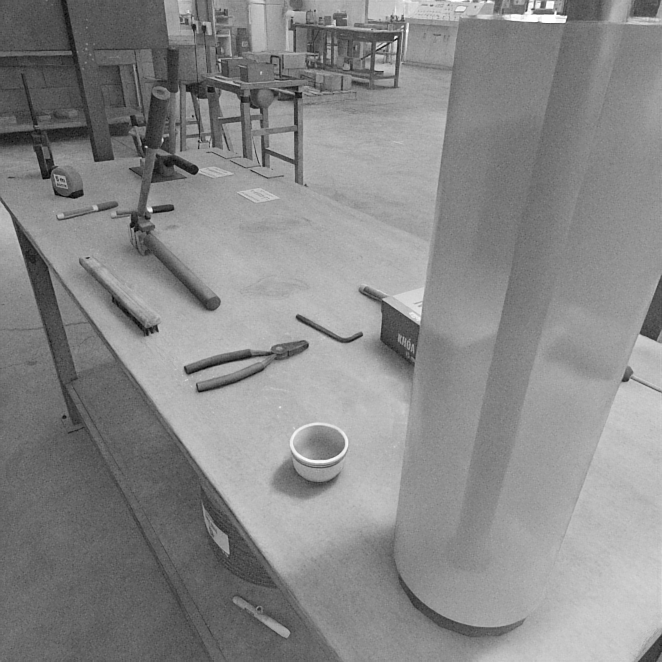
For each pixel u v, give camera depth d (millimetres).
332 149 5419
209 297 879
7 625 1304
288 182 1517
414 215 3825
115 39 1649
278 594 1182
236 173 1580
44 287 1631
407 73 10979
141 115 5663
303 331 844
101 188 1426
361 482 584
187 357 776
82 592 1376
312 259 1077
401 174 4709
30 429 1875
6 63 5334
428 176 4675
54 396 2029
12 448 1797
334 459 549
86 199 1348
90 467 1732
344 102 7830
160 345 801
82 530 1531
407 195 4210
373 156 5220
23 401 2001
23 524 1545
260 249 1113
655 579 496
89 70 1598
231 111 7011
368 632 447
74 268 1014
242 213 1293
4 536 1511
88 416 1665
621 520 551
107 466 1510
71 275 989
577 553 516
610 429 667
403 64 12383
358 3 10012
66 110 5445
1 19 1476
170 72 1364
